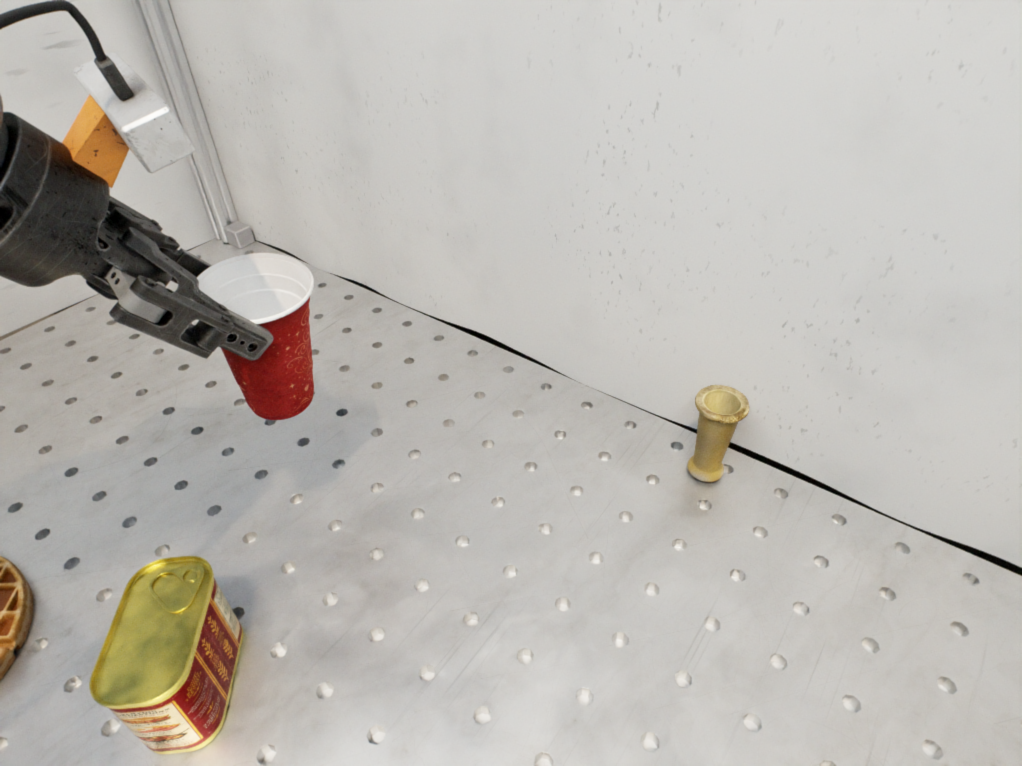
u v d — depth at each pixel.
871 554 0.552
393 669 0.485
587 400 0.701
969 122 0.397
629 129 0.525
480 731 0.452
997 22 0.365
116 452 0.657
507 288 0.721
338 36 0.659
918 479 0.545
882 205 0.452
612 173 0.556
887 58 0.404
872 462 0.564
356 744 0.447
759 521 0.579
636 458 0.638
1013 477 0.501
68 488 0.622
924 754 0.436
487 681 0.477
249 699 0.471
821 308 0.519
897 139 0.425
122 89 0.316
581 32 0.506
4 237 0.306
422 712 0.462
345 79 0.687
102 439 0.671
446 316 0.810
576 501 0.600
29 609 0.519
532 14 0.526
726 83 0.464
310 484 0.621
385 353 0.769
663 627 0.506
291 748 0.446
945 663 0.481
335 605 0.525
